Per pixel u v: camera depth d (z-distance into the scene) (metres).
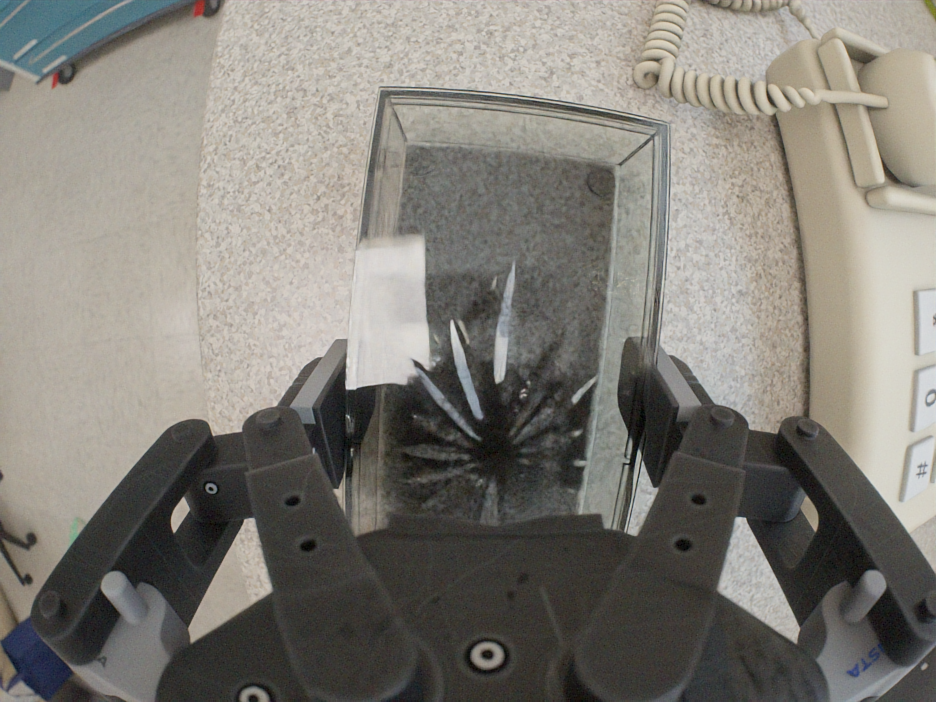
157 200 1.000
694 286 0.142
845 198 0.105
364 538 0.061
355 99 0.134
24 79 0.906
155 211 1.002
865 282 0.105
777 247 0.141
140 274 1.018
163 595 0.058
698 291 0.142
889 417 0.107
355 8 0.130
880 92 0.080
